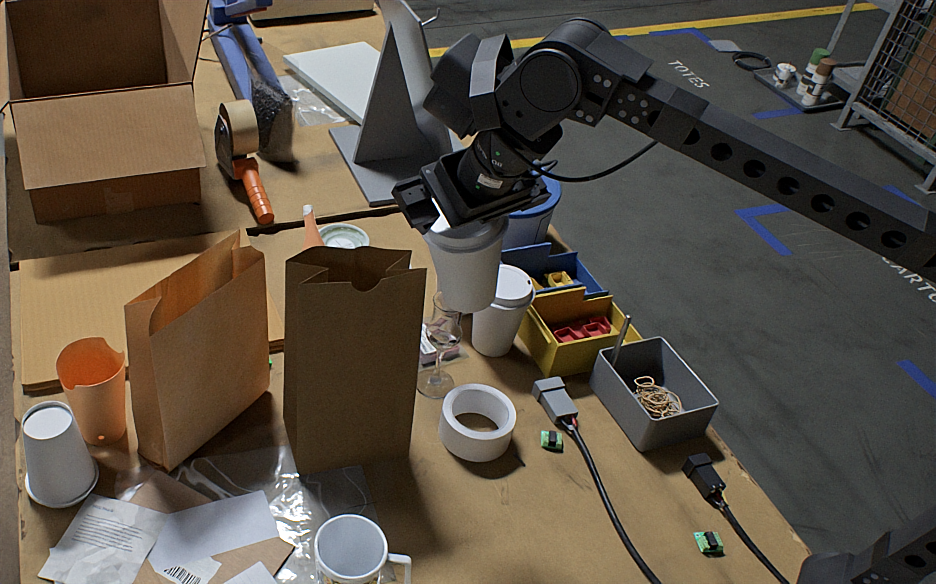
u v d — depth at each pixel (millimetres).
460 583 1055
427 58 1461
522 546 1096
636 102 691
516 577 1063
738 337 2677
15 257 1489
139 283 1418
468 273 914
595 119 703
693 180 3322
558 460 1199
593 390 1295
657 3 4566
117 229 1555
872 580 816
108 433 1177
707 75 3973
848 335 2699
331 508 1129
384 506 1134
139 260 1462
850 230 652
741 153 667
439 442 1216
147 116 1438
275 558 1067
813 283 2882
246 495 1138
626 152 3457
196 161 1440
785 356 2621
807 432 2400
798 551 1102
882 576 807
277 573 1057
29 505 1119
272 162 1733
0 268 2807
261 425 1229
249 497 1136
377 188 1655
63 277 1423
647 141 3525
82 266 1446
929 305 2817
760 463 2314
